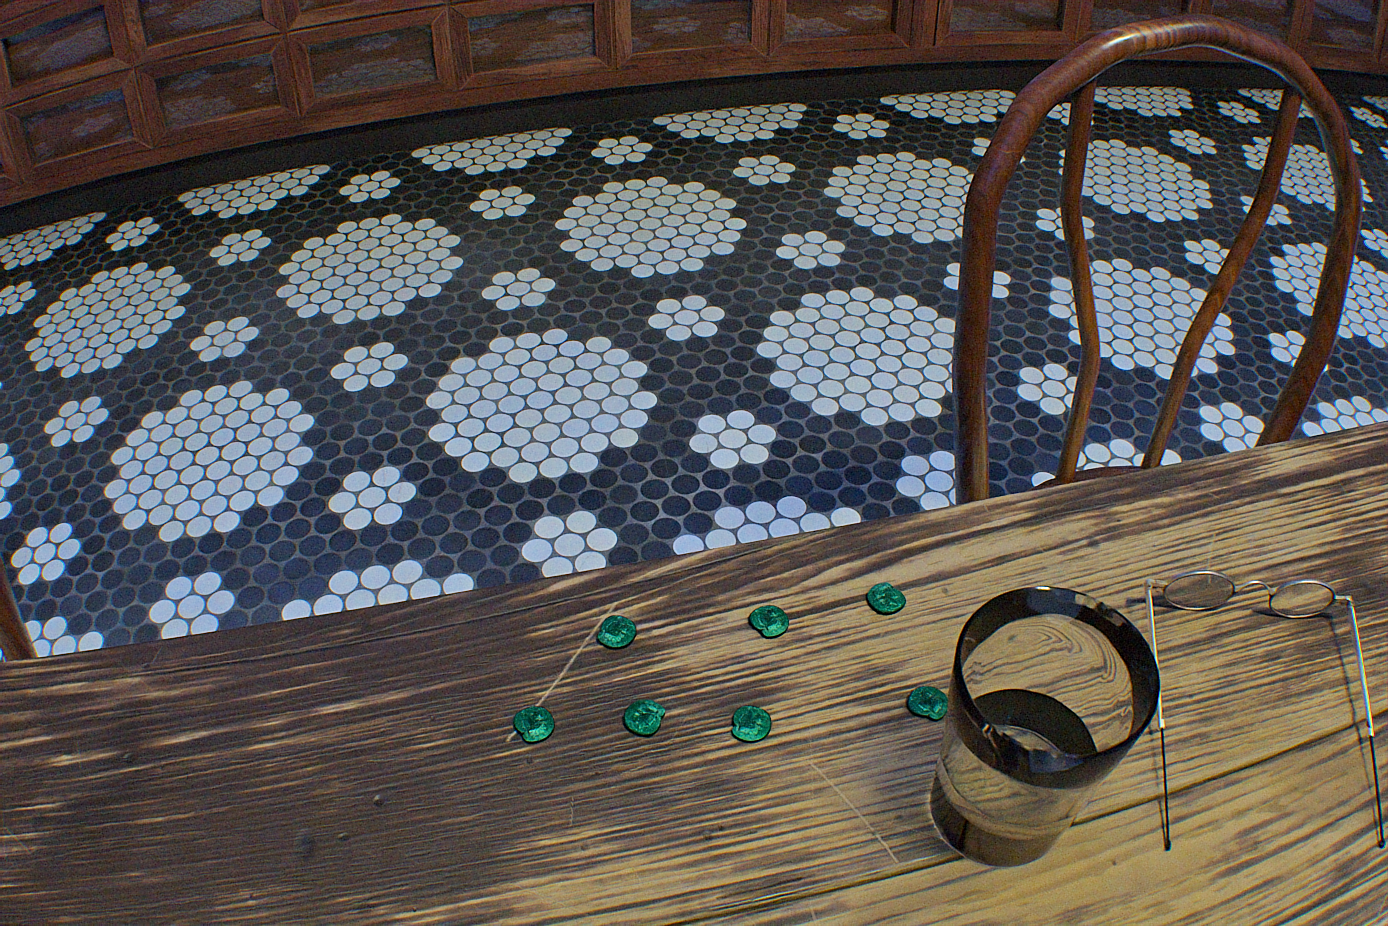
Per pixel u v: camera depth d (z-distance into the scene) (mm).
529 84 2317
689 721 471
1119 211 2212
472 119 2380
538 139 2408
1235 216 2224
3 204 2137
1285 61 727
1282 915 391
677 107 2479
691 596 520
